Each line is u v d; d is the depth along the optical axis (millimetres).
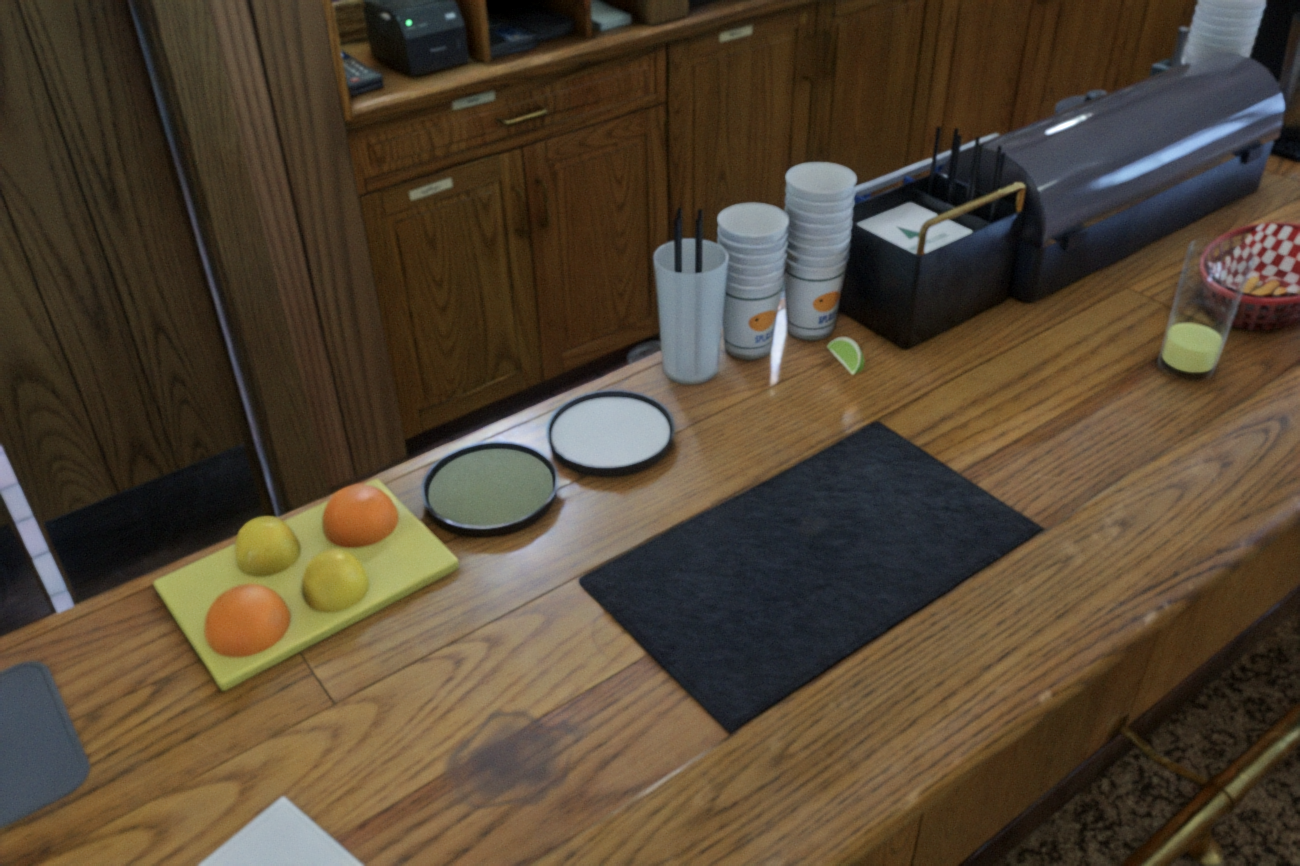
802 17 2987
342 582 1029
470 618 1042
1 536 2363
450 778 906
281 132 2204
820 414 1278
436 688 978
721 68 2907
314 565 1032
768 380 1332
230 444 2544
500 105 2573
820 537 1113
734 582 1066
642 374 1347
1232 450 1194
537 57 2547
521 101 2602
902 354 1370
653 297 3150
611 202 2899
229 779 909
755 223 1328
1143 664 2004
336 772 912
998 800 1877
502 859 848
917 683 965
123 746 937
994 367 1344
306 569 1039
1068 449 1219
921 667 973
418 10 2415
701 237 1254
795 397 1304
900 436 1237
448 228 2640
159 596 1072
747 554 1096
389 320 2661
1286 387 1259
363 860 850
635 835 840
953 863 1892
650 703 961
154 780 910
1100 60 3914
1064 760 1993
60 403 2265
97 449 2359
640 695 968
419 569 1077
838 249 1321
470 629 1031
